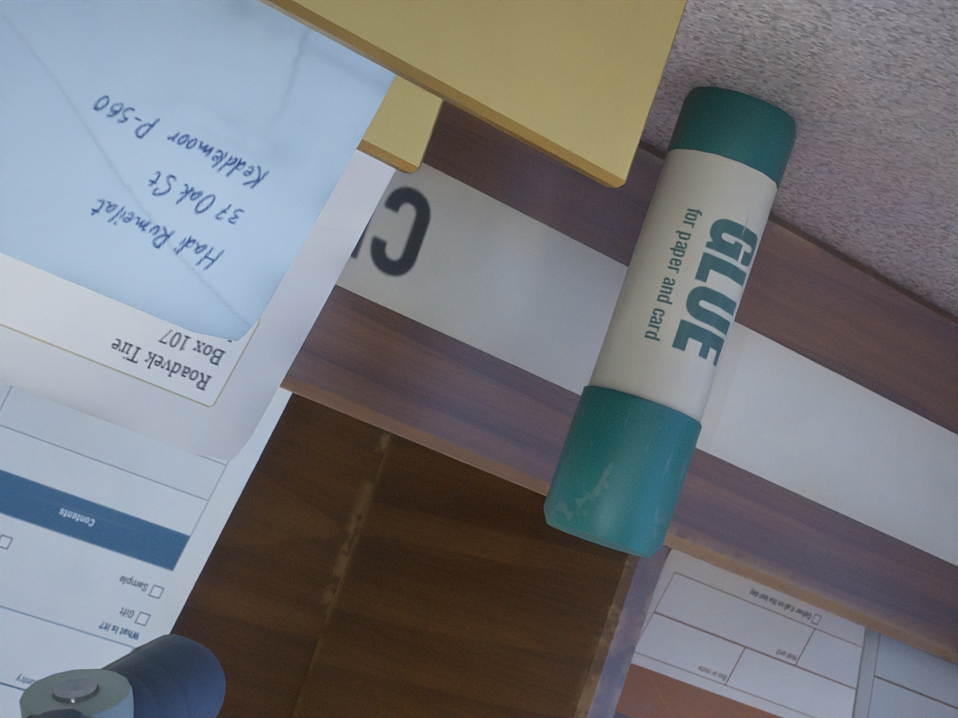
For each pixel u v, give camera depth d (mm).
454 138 498
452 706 584
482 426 511
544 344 519
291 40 293
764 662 711
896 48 406
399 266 492
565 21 271
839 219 544
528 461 520
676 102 491
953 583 614
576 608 562
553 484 465
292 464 626
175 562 549
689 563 681
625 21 276
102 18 279
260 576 624
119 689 244
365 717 609
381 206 488
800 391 570
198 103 289
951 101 426
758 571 569
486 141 503
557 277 519
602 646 552
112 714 240
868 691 605
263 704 629
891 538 597
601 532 455
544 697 560
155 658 252
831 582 585
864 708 603
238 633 622
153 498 540
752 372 559
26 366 338
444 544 609
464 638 590
